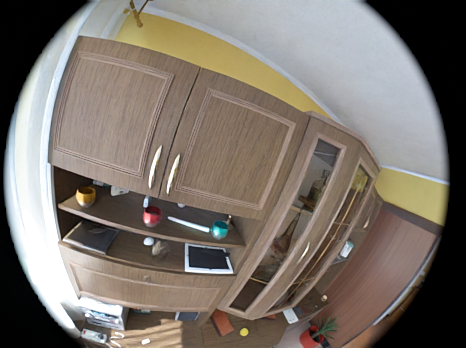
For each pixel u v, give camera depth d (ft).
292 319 3.133
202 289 1.887
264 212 1.724
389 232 3.048
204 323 2.473
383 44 0.757
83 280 1.266
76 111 0.831
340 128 1.433
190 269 1.747
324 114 3.005
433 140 1.225
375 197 3.008
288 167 1.630
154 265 1.597
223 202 1.513
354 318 2.781
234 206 1.568
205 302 2.039
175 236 1.601
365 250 3.651
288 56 1.908
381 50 0.844
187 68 1.030
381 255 3.035
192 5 1.300
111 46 0.756
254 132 1.382
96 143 0.980
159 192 1.305
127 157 1.108
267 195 1.637
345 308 3.288
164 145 1.180
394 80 1.066
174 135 1.182
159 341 1.790
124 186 1.167
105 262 1.304
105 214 1.358
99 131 0.961
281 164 1.587
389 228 3.090
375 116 2.064
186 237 1.668
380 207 3.522
